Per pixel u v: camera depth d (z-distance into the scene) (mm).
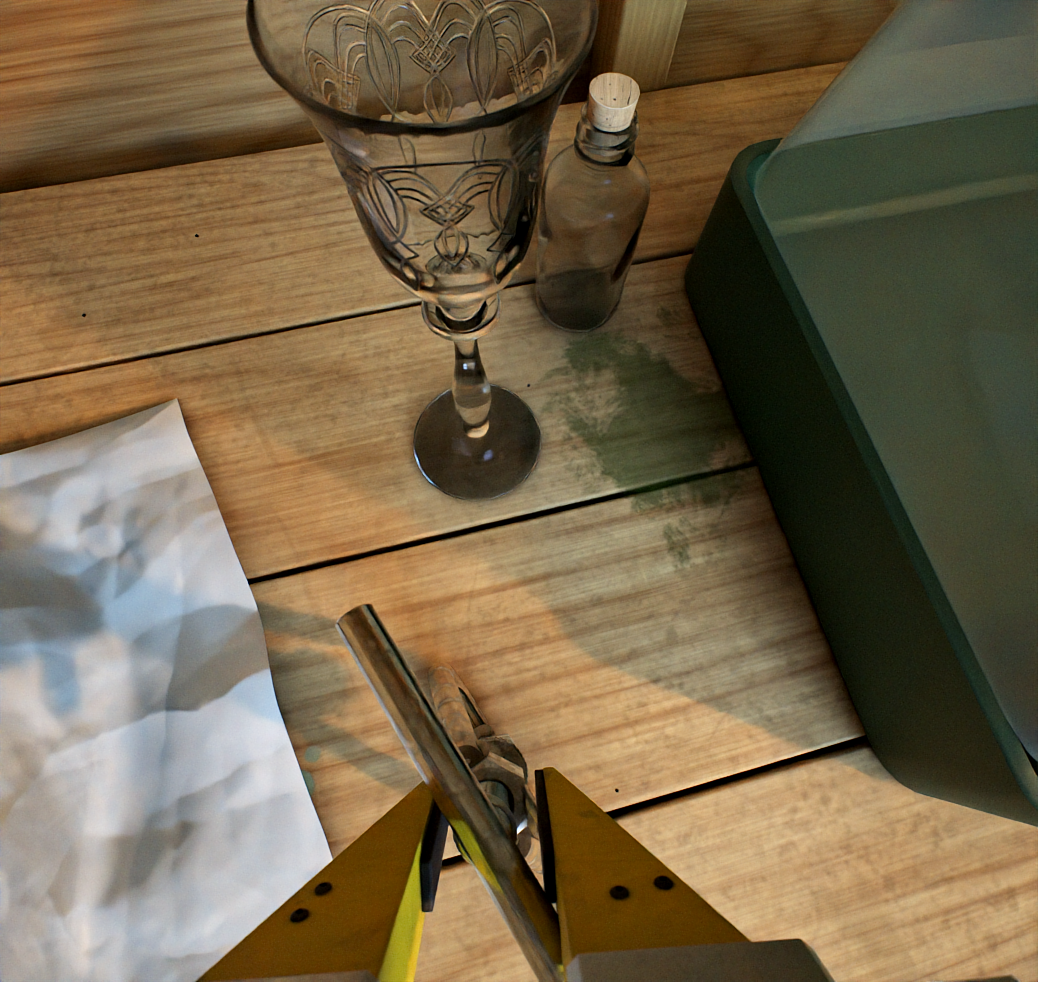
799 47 349
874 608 181
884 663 182
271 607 214
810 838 194
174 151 315
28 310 254
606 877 86
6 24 244
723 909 187
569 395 247
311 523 225
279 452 235
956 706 157
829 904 188
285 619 213
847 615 196
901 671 175
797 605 220
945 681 159
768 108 308
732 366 235
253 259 266
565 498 232
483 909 185
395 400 244
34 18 245
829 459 187
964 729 156
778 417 210
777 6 322
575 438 241
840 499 186
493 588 219
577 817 106
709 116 305
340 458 235
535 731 203
